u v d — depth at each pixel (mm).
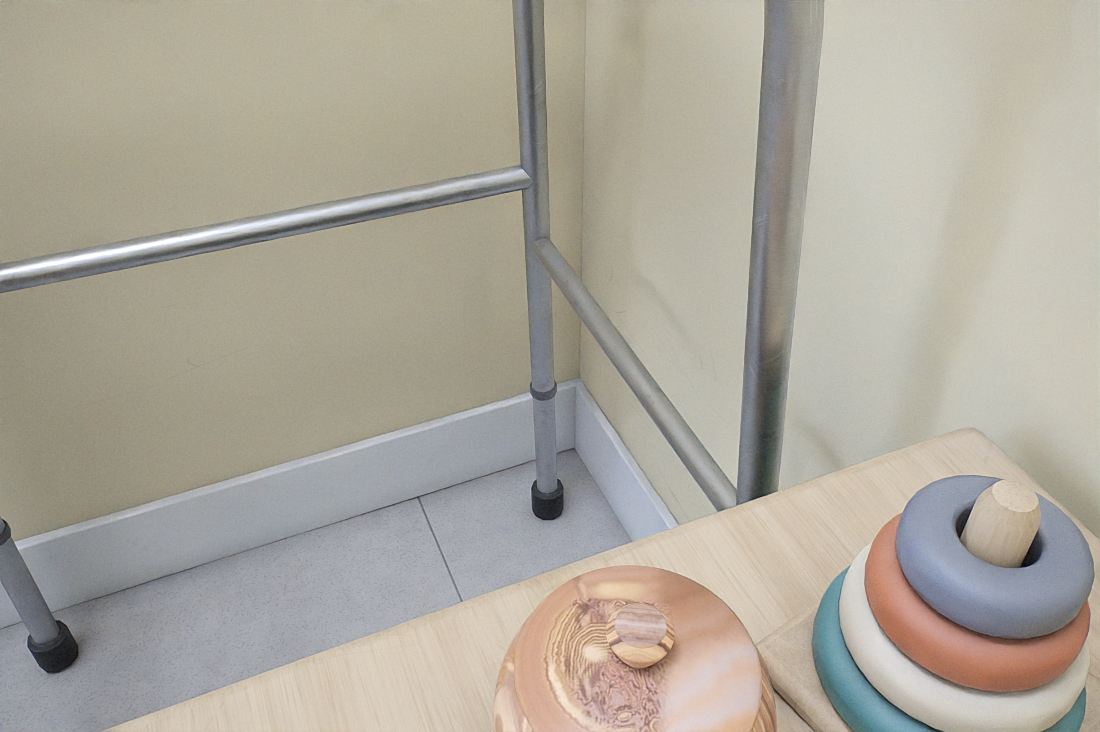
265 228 783
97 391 942
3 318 862
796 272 501
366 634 1049
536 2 740
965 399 564
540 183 849
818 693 386
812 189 648
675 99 789
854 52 575
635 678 321
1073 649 332
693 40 740
